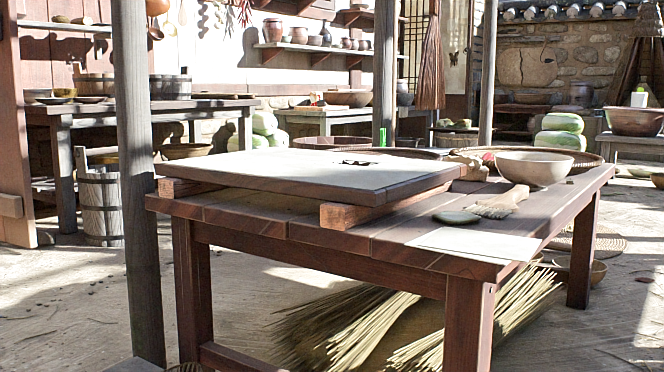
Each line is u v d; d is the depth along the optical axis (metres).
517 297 1.364
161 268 1.875
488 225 0.823
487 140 2.769
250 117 3.144
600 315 1.495
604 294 1.649
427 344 1.062
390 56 1.832
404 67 5.751
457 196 1.040
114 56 1.031
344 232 0.788
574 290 1.537
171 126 3.377
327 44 4.378
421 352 1.051
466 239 0.735
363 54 4.725
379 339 1.305
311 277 1.799
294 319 1.230
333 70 4.798
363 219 0.826
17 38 1.860
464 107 6.292
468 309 0.730
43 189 2.343
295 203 0.971
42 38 2.724
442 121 4.925
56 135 2.207
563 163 1.048
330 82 4.780
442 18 6.321
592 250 1.509
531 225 0.823
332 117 3.928
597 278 1.645
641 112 3.291
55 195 2.314
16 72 1.870
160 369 1.014
